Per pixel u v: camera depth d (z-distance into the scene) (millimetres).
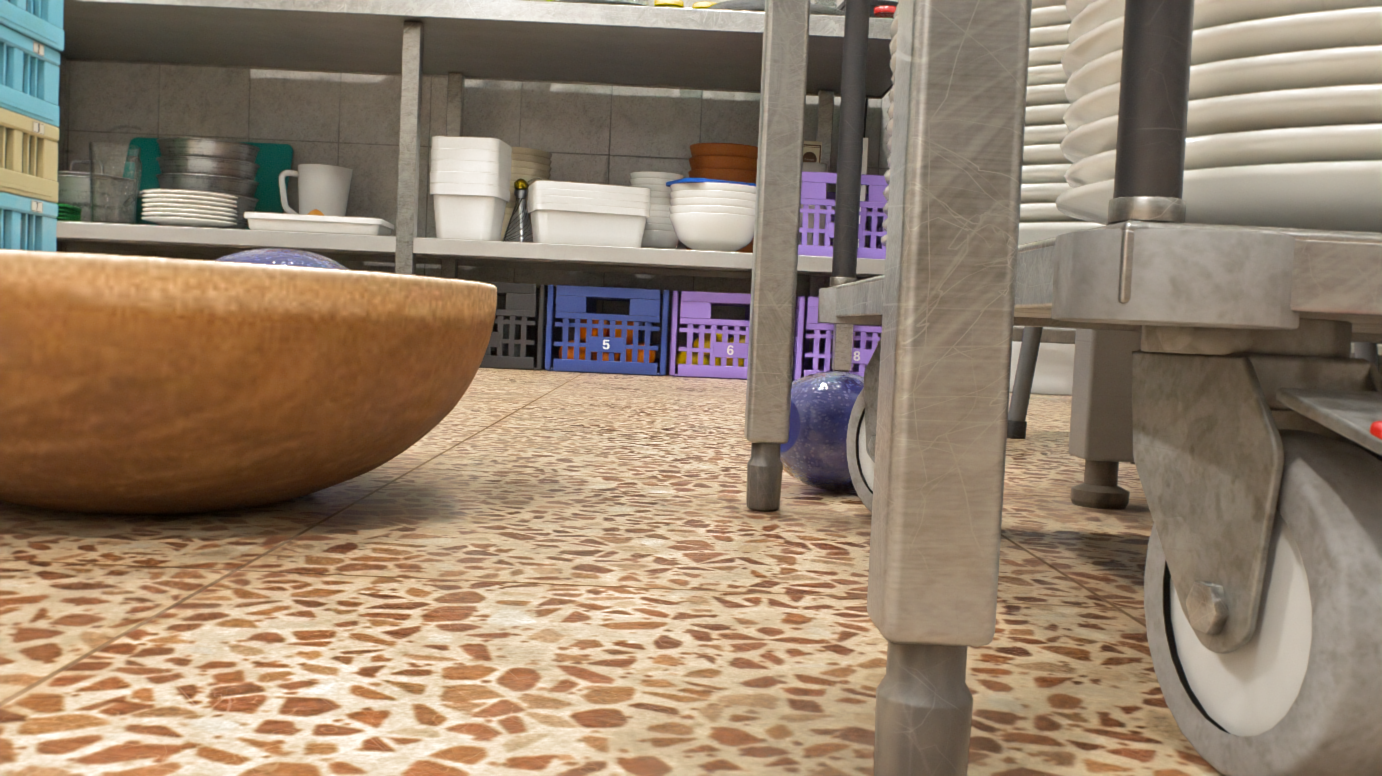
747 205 2852
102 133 3434
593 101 3447
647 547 666
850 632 497
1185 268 290
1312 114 346
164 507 673
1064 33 565
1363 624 291
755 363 807
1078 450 916
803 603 547
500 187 2866
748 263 2811
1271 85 355
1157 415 367
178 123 3435
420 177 3452
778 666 442
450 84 3336
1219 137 358
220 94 3432
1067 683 437
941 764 301
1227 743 335
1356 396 314
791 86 798
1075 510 891
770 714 386
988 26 289
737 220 2840
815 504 862
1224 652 331
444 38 2947
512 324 2886
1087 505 910
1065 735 378
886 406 305
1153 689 434
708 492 899
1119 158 304
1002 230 292
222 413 609
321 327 622
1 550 579
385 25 2839
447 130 3342
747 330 2895
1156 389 368
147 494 646
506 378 2448
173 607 487
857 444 827
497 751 342
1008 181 291
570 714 377
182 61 3364
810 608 537
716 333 2948
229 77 3430
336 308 627
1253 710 328
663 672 428
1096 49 414
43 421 584
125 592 508
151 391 587
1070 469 1180
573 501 823
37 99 1584
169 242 3059
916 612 296
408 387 688
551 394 1991
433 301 685
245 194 3145
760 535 722
